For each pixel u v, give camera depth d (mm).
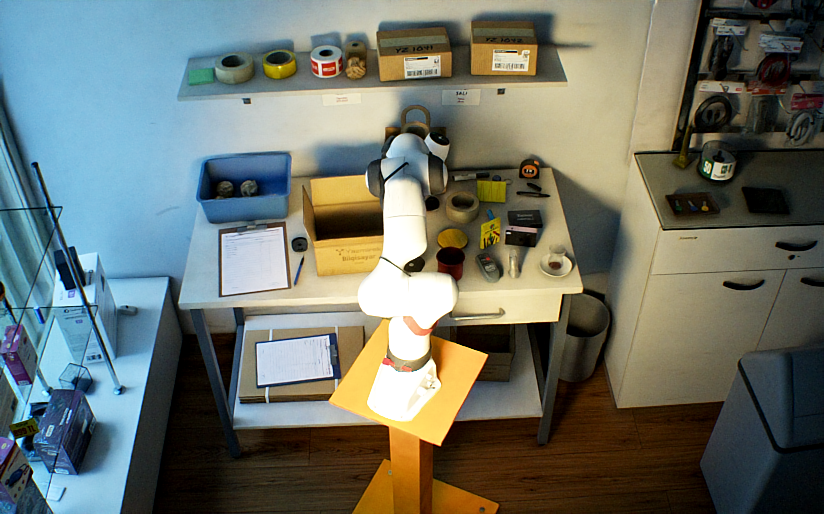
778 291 2979
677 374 3266
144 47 2735
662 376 3269
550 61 2713
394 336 2271
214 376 2951
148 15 2658
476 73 2651
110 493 2705
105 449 2829
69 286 2944
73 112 2888
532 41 2592
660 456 3267
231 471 3253
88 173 3069
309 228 2643
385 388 2329
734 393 2860
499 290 2679
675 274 2894
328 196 2776
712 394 3367
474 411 3189
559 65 2695
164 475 3239
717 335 3121
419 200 2204
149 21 2673
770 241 2806
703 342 3144
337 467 3263
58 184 3095
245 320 3537
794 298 3005
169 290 3476
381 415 2347
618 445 3310
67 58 2744
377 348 2523
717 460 3037
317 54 2647
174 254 3357
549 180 3071
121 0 2617
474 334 3333
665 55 2814
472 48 2592
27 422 2315
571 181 3193
